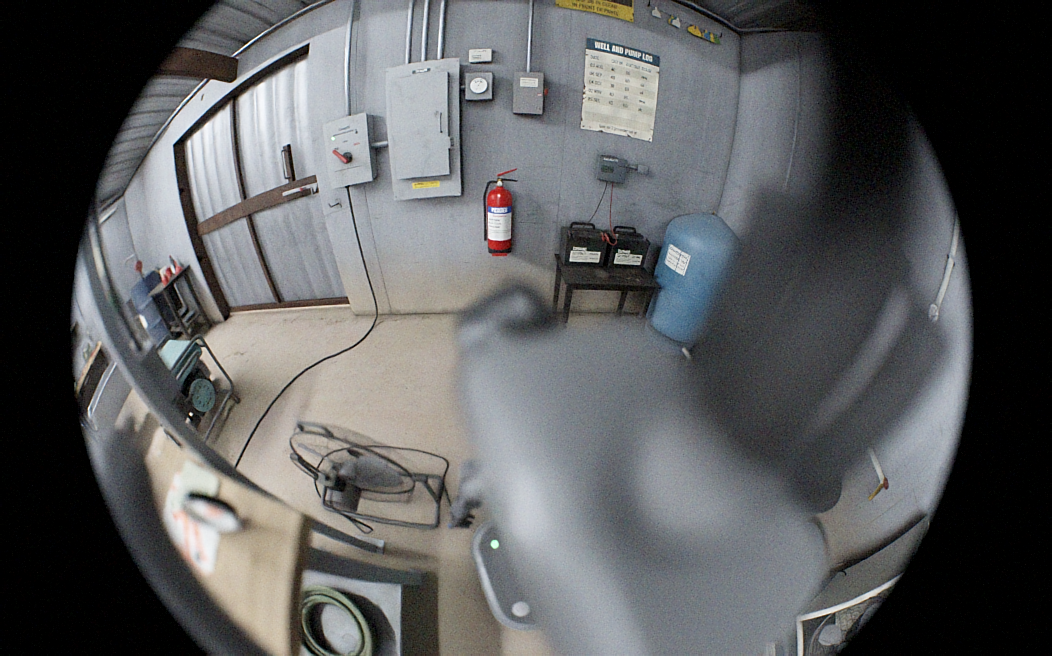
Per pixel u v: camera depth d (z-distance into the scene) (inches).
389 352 67.08
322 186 51.99
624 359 6.97
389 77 35.81
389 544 32.47
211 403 37.03
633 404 5.84
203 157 35.20
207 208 48.03
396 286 73.39
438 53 34.95
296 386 55.07
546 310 10.83
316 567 10.37
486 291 76.73
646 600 2.64
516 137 51.10
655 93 42.80
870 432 2.32
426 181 52.50
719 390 2.08
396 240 64.66
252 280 71.38
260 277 71.97
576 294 79.07
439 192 54.47
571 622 2.65
